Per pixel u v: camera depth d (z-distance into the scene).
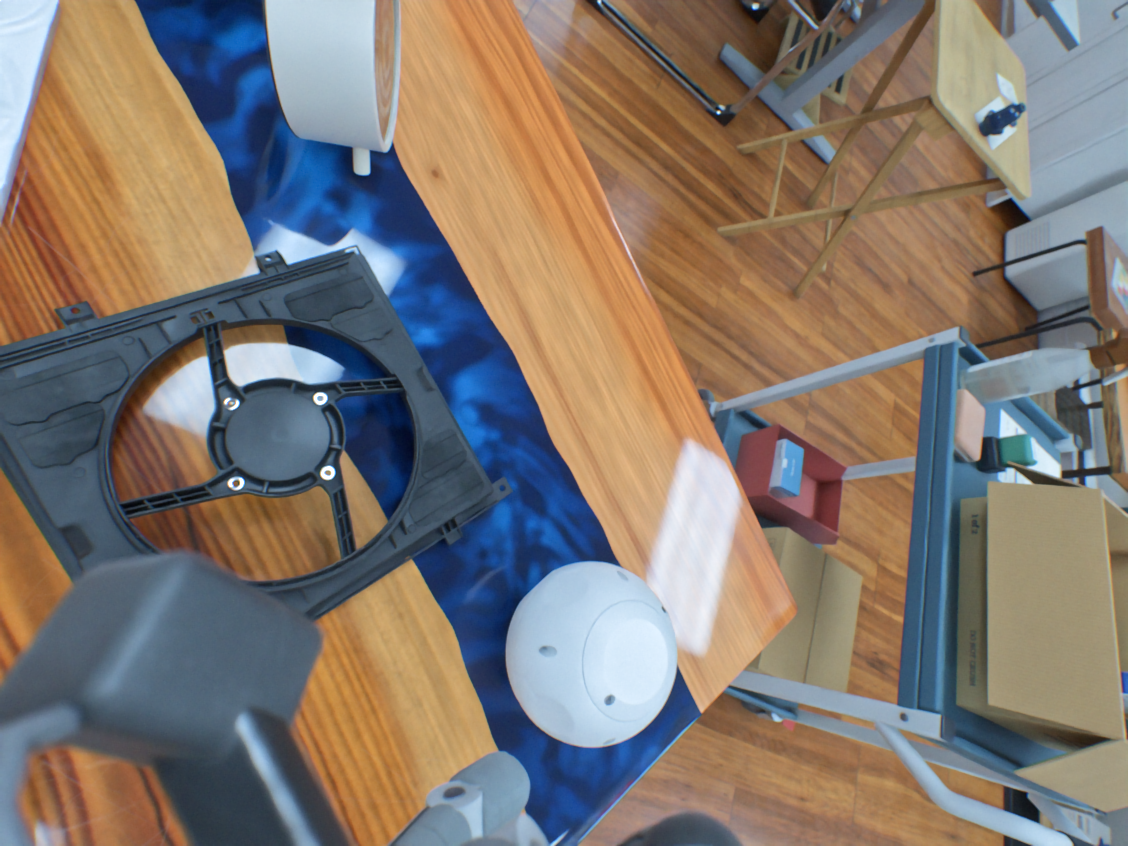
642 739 0.386
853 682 1.595
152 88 0.322
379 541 0.300
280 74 0.284
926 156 2.606
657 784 1.220
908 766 0.673
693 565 0.441
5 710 0.055
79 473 0.258
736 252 1.752
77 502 0.254
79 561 0.249
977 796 1.761
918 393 2.112
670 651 0.307
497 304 0.404
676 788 1.241
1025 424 1.018
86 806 0.246
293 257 0.340
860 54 1.765
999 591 0.711
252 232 0.332
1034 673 0.656
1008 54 1.445
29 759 0.241
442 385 0.370
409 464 0.348
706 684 0.423
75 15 0.311
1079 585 0.676
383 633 0.320
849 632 1.163
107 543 0.255
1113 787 0.686
